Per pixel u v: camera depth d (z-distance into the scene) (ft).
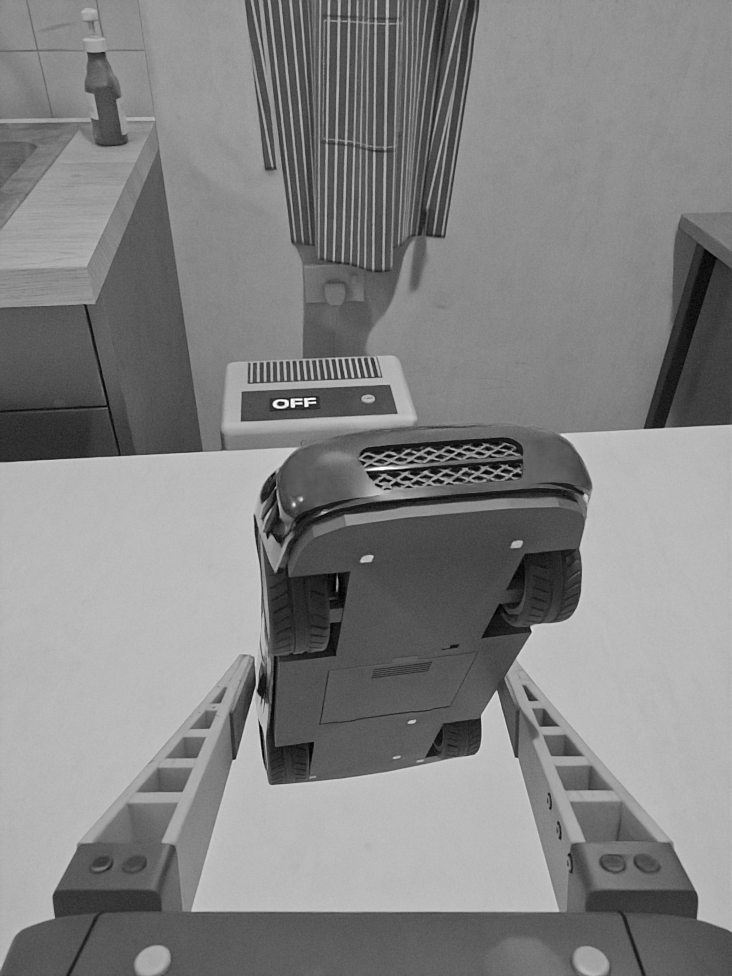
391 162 3.709
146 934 0.415
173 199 4.273
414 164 4.259
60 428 2.904
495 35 3.945
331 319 4.828
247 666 0.761
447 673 0.671
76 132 3.771
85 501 2.496
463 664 0.660
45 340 2.679
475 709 0.764
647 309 5.031
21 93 3.850
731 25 4.036
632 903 0.450
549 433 0.511
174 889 0.488
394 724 0.757
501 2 3.856
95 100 3.439
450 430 0.501
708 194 4.593
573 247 4.707
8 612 2.105
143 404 3.220
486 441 0.497
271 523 0.495
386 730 0.768
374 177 3.745
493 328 4.993
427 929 0.414
